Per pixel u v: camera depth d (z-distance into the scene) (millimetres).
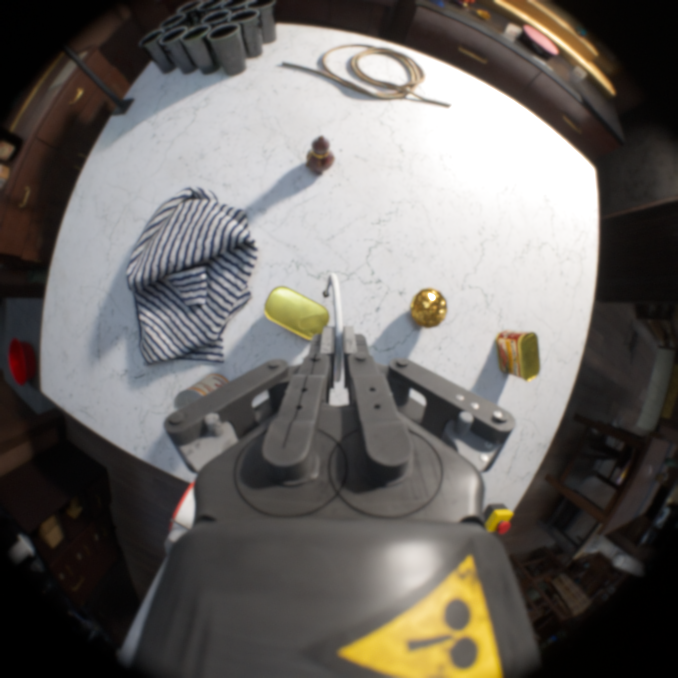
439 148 441
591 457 1239
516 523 1440
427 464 60
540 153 452
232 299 416
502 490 527
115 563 1096
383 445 58
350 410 82
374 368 104
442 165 445
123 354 441
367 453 56
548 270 479
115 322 434
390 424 64
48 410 1059
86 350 433
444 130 437
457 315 474
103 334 434
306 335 380
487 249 466
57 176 504
